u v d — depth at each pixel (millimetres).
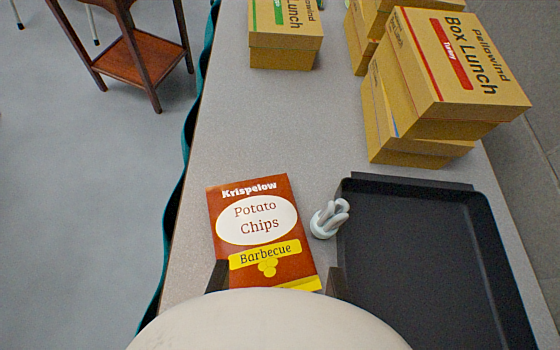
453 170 550
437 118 397
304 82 616
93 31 1538
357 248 446
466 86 386
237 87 585
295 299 60
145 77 1195
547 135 495
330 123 569
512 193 552
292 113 569
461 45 431
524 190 528
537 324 427
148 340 56
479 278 447
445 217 493
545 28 513
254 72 612
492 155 605
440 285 434
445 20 460
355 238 454
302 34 546
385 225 471
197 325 54
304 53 591
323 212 385
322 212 387
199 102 582
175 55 1404
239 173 489
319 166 516
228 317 55
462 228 486
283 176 473
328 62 657
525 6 555
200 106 550
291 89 601
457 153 481
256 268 378
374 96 531
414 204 497
